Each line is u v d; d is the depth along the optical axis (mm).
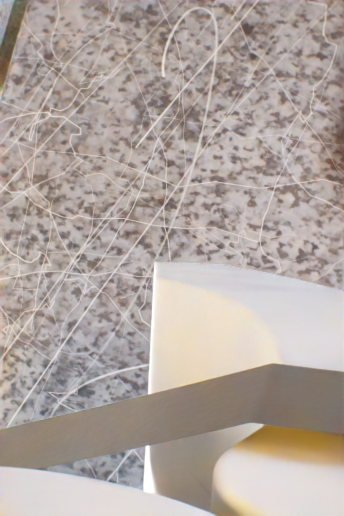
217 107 185
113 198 184
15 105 189
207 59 187
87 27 190
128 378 178
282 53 185
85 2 191
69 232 183
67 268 182
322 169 181
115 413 59
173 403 57
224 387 56
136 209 183
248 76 185
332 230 179
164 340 97
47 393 179
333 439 50
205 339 86
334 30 185
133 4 190
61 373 179
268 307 78
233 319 80
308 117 183
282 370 57
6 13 555
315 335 68
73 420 61
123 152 185
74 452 53
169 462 98
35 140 187
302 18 186
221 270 111
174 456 97
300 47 185
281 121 183
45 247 183
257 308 77
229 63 186
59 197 185
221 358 83
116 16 190
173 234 182
